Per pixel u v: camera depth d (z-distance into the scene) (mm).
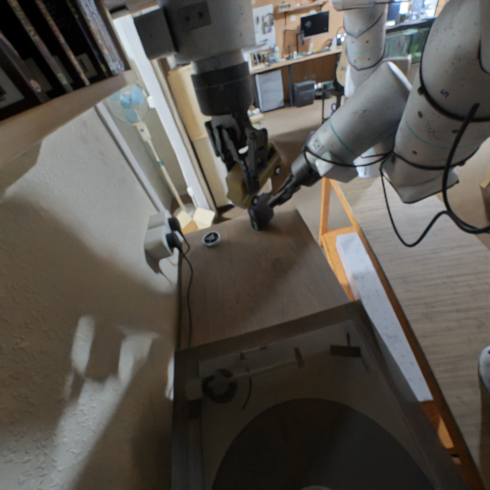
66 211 287
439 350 444
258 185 326
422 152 251
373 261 673
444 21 138
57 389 206
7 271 192
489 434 337
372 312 936
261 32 3521
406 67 615
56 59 150
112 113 1459
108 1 247
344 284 1166
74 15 171
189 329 508
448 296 515
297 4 3237
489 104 150
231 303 532
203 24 179
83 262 295
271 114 3851
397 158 318
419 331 480
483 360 403
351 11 450
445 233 641
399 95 285
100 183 383
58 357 218
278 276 556
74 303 260
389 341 841
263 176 345
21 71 105
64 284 253
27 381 181
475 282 521
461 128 171
